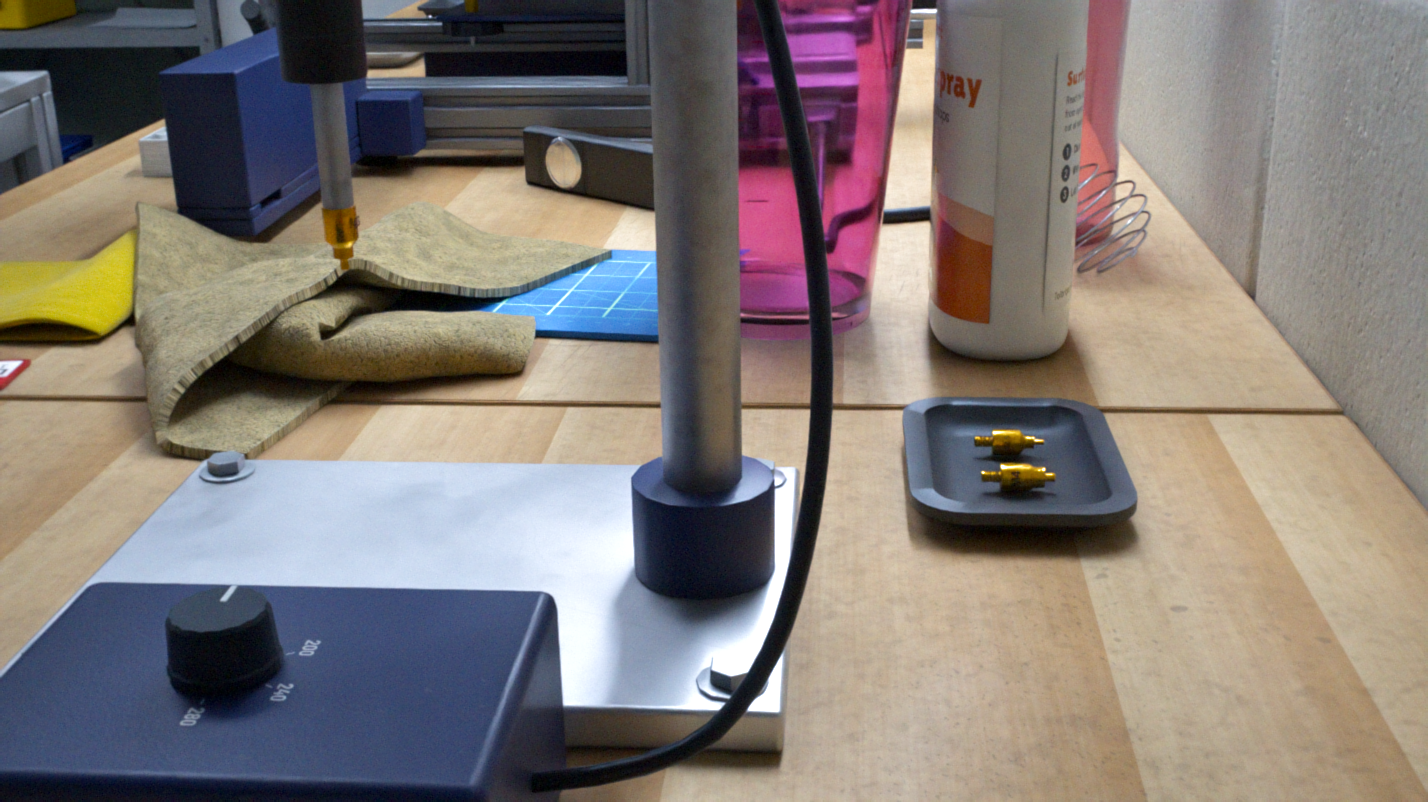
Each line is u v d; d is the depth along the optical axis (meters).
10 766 0.289
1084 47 0.607
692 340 0.409
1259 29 0.708
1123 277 0.750
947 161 0.624
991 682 0.406
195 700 0.310
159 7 3.986
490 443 0.567
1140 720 0.388
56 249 0.834
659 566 0.427
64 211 0.915
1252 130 0.718
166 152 0.992
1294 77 0.653
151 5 3.986
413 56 1.438
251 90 0.795
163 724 0.302
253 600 0.319
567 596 0.430
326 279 0.629
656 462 0.445
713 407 0.416
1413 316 0.516
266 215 0.818
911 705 0.397
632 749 0.380
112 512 0.516
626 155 0.892
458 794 0.281
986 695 0.401
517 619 0.339
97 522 0.509
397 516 0.480
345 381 0.622
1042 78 0.594
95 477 0.543
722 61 0.387
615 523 0.473
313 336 0.598
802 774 0.369
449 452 0.559
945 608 0.444
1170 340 0.661
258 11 2.342
